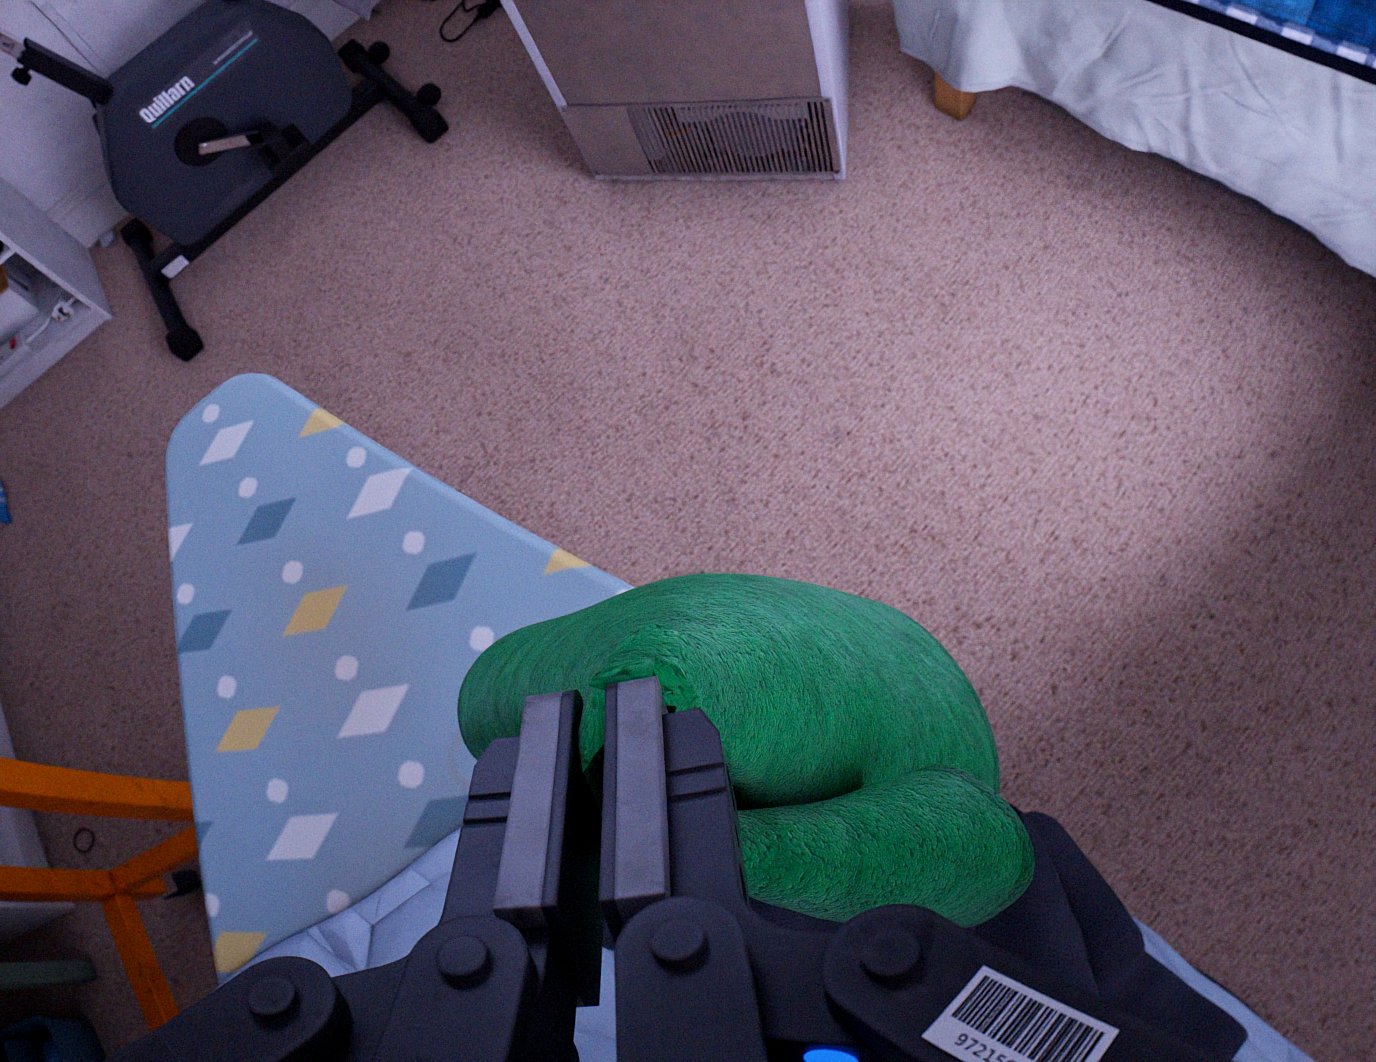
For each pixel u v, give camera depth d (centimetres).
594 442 128.2
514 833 6.9
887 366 115.1
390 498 47.6
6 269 198.6
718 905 5.2
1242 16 73.1
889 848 8.8
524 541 42.5
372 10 236.9
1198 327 93.4
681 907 5.3
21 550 155.4
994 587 86.0
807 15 114.7
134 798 70.6
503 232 166.9
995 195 124.8
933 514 96.9
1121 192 113.2
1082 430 93.8
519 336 148.6
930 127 139.4
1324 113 67.8
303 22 184.0
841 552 99.4
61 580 146.5
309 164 205.6
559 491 124.6
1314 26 65.6
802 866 8.3
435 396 146.8
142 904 92.7
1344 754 45.9
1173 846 51.2
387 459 49.7
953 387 107.8
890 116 145.0
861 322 122.0
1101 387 96.2
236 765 38.0
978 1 107.9
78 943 88.7
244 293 184.4
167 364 178.4
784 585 17.5
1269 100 74.6
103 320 196.3
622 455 124.6
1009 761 69.5
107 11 201.0
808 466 110.4
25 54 155.1
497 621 39.6
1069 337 103.5
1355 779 43.0
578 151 173.1
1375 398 71.2
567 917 5.9
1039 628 79.3
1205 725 59.3
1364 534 61.7
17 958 87.5
